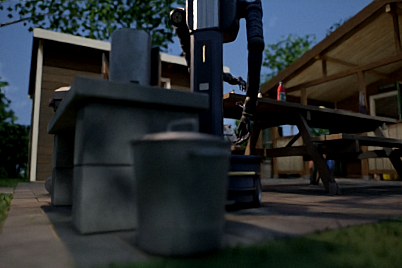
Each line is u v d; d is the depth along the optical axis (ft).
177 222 2.139
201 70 5.140
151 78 4.154
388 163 16.300
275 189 10.003
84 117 3.023
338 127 12.233
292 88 22.460
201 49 5.181
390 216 3.904
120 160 3.124
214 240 2.261
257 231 3.045
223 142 2.315
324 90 25.371
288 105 8.218
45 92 16.896
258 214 4.283
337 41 18.925
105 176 3.031
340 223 3.448
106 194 3.019
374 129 10.867
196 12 5.343
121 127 3.162
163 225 2.152
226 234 2.936
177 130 3.494
